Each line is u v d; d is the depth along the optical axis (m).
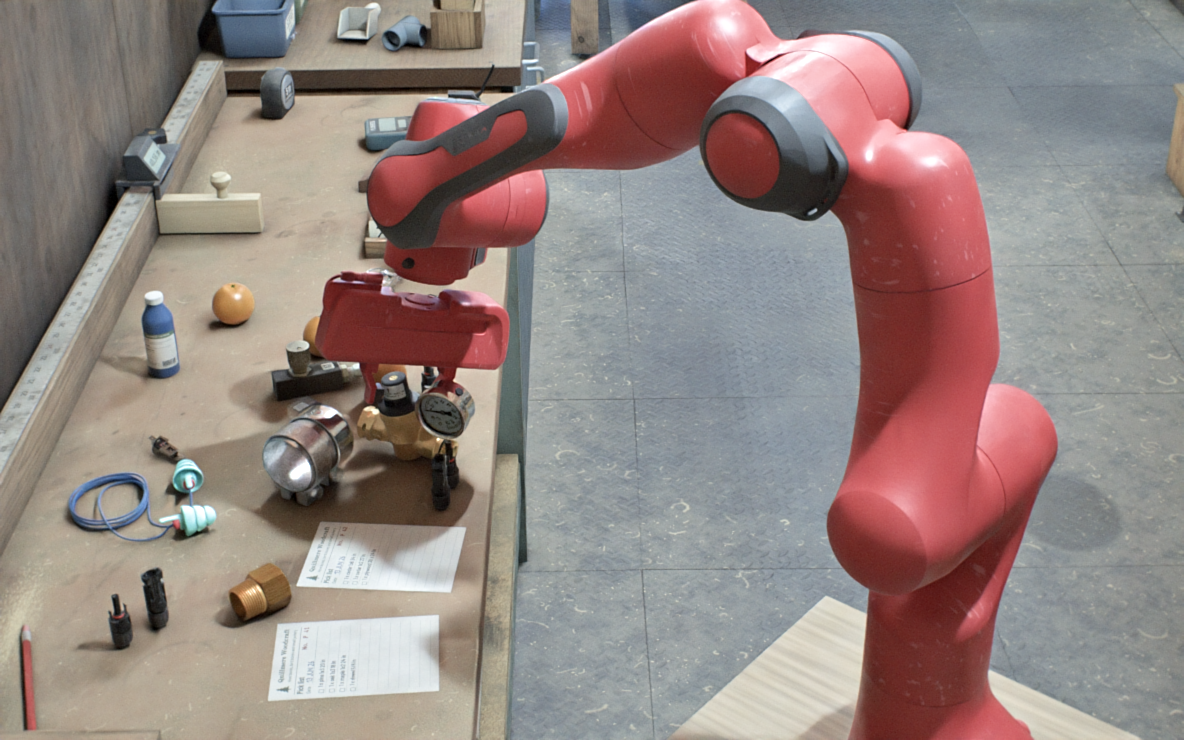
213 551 1.651
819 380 3.642
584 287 4.038
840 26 5.671
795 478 3.315
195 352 1.998
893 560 1.309
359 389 1.917
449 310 1.727
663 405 3.562
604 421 3.509
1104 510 3.205
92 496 1.737
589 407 3.559
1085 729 1.628
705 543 3.132
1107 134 4.817
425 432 1.761
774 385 3.626
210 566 1.630
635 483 3.308
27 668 1.491
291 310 2.086
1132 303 3.927
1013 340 3.782
